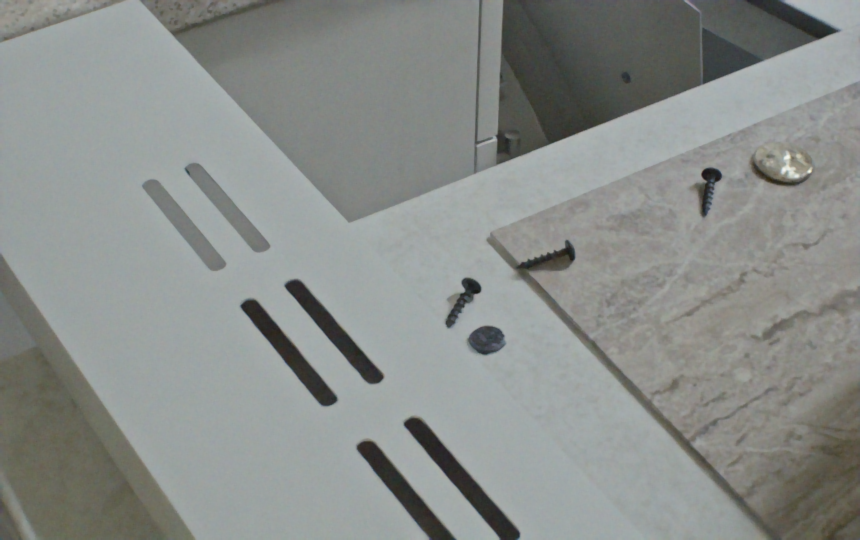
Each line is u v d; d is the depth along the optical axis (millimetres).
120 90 645
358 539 479
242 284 561
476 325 591
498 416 516
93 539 517
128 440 507
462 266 615
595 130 678
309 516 485
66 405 560
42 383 567
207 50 927
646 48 1102
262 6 930
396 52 1010
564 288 602
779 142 664
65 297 555
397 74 1022
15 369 572
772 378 569
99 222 585
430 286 606
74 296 556
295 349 581
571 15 1181
